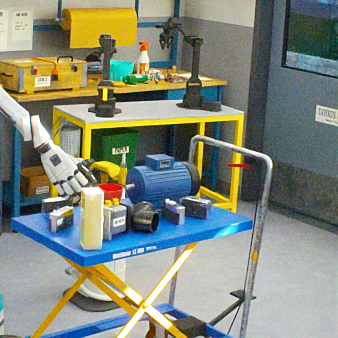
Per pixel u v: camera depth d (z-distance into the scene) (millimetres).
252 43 6291
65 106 5459
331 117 5977
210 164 6592
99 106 5231
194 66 5609
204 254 5385
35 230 3313
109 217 3224
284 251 5513
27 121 3177
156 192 3592
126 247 3195
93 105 5540
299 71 6150
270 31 6297
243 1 6299
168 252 5384
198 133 6037
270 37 6311
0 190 5409
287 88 6258
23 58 5968
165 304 4082
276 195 6467
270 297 4772
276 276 5085
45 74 5460
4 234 5513
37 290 4677
